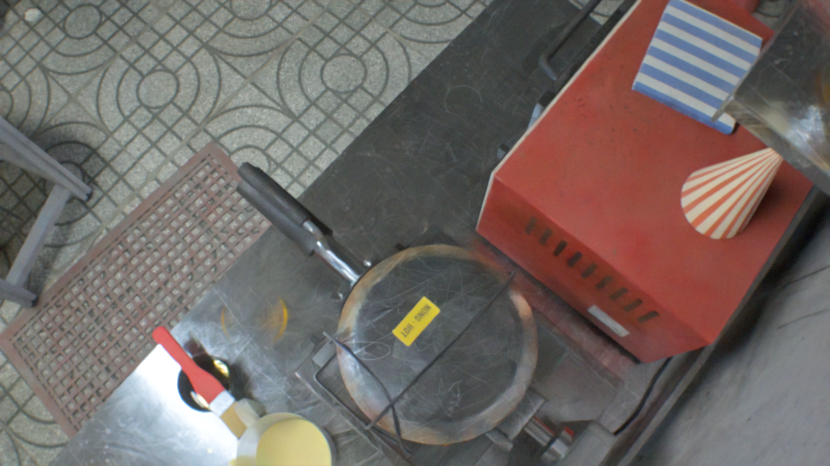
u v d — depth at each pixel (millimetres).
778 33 397
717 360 945
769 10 2059
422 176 1032
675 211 756
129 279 1826
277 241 1007
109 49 2040
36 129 1967
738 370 835
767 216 754
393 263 732
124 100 1988
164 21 2064
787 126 378
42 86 2009
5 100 1999
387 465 916
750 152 776
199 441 927
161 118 1969
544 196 763
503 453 829
